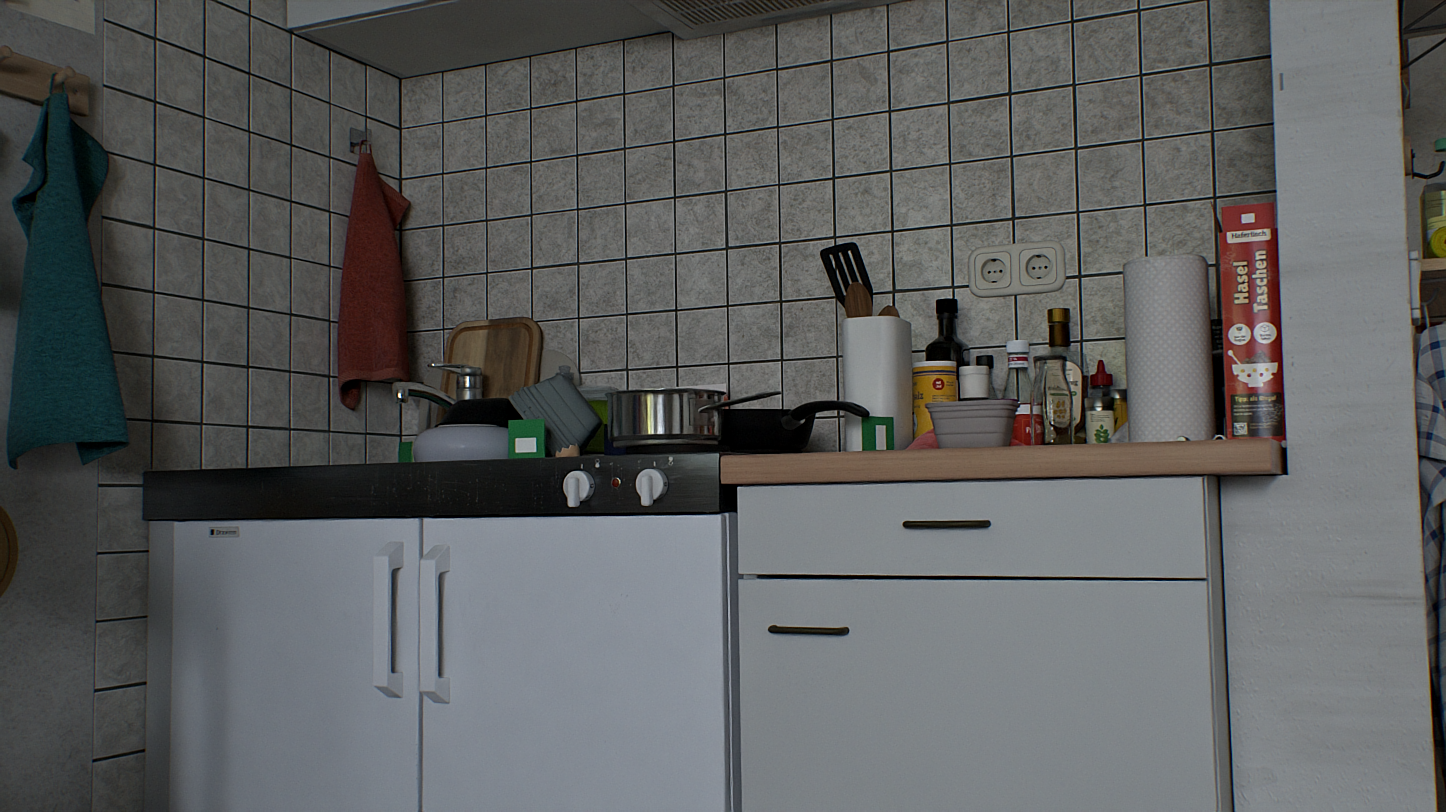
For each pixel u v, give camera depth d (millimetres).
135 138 2217
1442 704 2001
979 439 1692
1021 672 1608
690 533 1787
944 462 1643
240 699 2091
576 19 2482
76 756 2073
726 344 2467
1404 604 1544
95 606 2112
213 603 2125
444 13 2445
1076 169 2222
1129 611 1560
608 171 2591
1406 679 1539
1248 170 2111
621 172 2579
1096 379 2149
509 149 2688
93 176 2117
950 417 1700
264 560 2087
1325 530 1581
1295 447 1599
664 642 1794
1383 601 1553
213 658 2118
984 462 1623
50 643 2042
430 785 1937
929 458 1651
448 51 2646
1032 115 2256
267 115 2475
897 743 1666
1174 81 2164
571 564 1860
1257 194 2105
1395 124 1574
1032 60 2261
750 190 2464
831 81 2410
